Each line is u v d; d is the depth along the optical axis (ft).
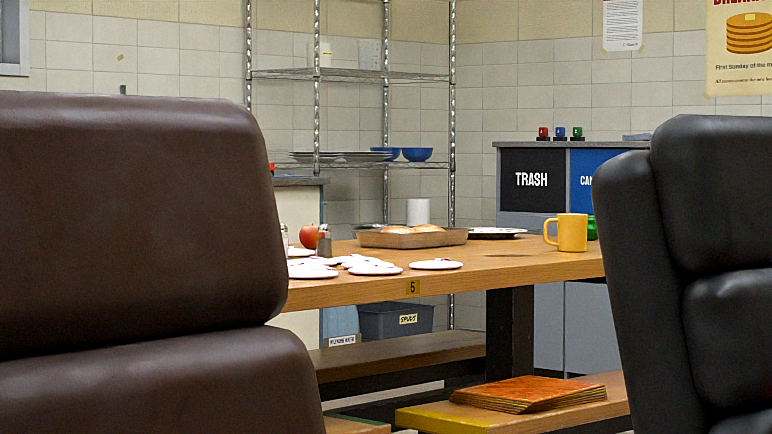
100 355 3.621
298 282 9.520
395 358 13.041
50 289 3.525
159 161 3.894
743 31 20.304
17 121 3.568
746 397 5.872
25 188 3.532
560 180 20.707
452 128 21.780
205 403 3.782
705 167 6.001
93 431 3.485
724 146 6.083
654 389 6.081
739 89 20.376
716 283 5.950
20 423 3.330
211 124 4.091
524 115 23.002
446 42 23.967
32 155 3.570
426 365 13.362
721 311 5.902
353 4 22.306
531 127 22.916
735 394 5.879
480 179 23.665
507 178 21.366
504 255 11.909
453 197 21.833
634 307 6.144
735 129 6.191
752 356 5.874
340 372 12.516
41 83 18.196
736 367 5.865
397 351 13.414
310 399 4.106
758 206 6.158
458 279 10.391
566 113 22.441
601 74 21.970
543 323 20.915
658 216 6.133
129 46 19.189
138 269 3.755
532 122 22.899
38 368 3.455
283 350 4.076
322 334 19.265
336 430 9.685
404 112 23.259
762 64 20.120
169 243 3.858
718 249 5.965
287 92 21.337
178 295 3.857
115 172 3.765
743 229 6.049
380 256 11.779
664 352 6.063
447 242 12.961
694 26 20.846
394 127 23.094
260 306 4.113
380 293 9.785
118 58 19.056
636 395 6.163
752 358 5.872
